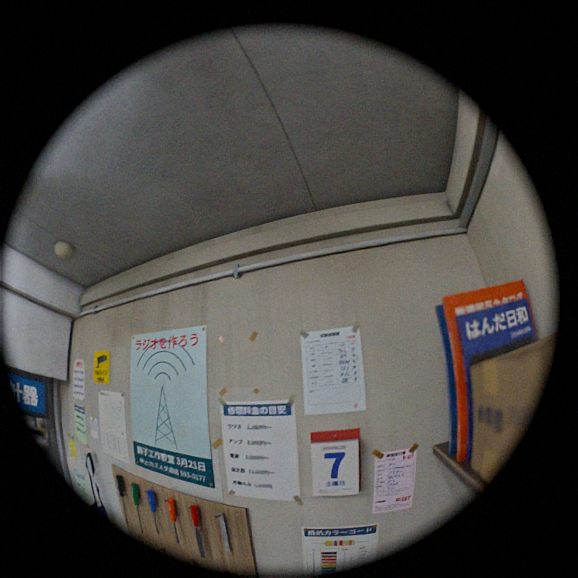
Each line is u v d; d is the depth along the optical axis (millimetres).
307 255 698
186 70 290
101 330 946
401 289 599
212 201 686
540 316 269
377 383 548
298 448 552
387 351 564
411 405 500
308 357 623
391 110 396
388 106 386
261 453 573
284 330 669
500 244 397
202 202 685
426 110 370
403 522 377
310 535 439
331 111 420
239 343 699
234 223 796
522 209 271
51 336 888
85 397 870
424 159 523
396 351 557
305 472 523
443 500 363
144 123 391
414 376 521
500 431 161
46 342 848
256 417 612
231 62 292
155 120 392
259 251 757
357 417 536
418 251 612
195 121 422
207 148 503
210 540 486
